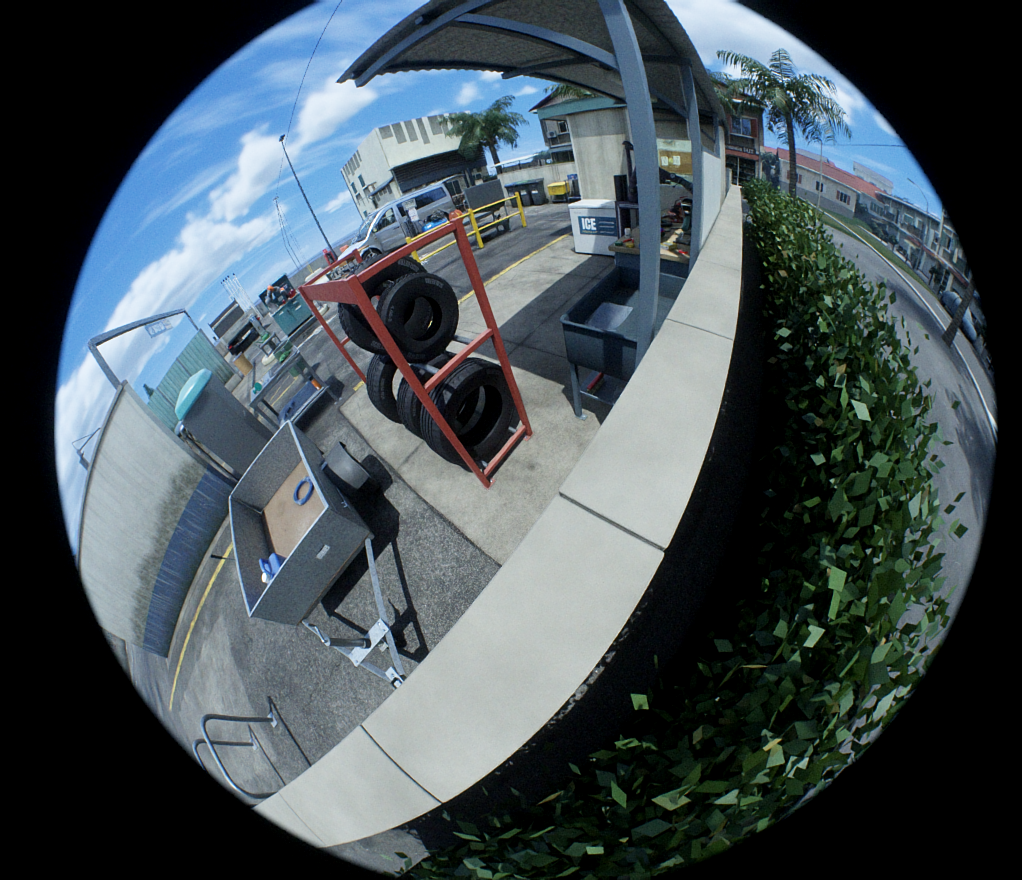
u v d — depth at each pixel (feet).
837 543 1.002
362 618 4.306
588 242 11.957
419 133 33.343
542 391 7.114
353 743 0.823
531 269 12.533
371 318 2.541
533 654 1.270
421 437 5.552
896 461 0.862
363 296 2.360
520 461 5.975
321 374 11.297
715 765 0.437
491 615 1.464
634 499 1.739
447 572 4.758
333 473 5.055
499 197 16.588
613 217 10.103
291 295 16.018
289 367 7.172
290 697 2.831
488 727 0.984
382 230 21.761
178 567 4.422
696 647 2.445
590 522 1.718
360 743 0.835
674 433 1.963
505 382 5.293
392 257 2.414
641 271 2.278
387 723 0.989
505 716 1.028
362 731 0.916
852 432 1.090
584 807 0.520
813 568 1.157
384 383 5.448
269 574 3.171
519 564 1.644
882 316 1.383
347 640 2.799
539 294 10.552
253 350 23.799
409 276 3.152
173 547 4.344
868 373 1.056
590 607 1.387
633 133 1.254
